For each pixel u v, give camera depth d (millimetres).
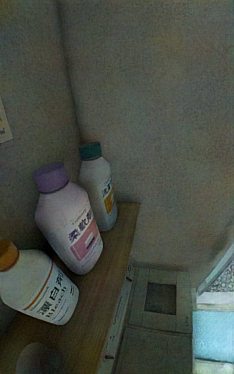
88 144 305
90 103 367
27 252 140
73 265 236
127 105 347
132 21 218
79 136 429
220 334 702
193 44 216
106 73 309
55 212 183
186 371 271
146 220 558
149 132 373
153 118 348
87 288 237
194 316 895
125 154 430
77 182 434
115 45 261
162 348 356
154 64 269
